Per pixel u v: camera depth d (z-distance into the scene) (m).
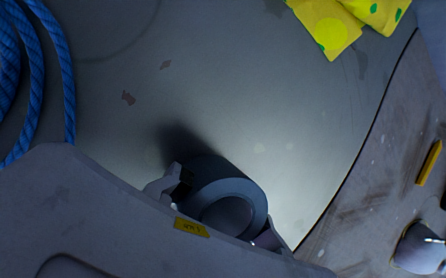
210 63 0.147
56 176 0.050
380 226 0.281
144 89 0.137
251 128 0.165
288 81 0.168
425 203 0.333
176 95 0.144
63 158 0.057
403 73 0.228
